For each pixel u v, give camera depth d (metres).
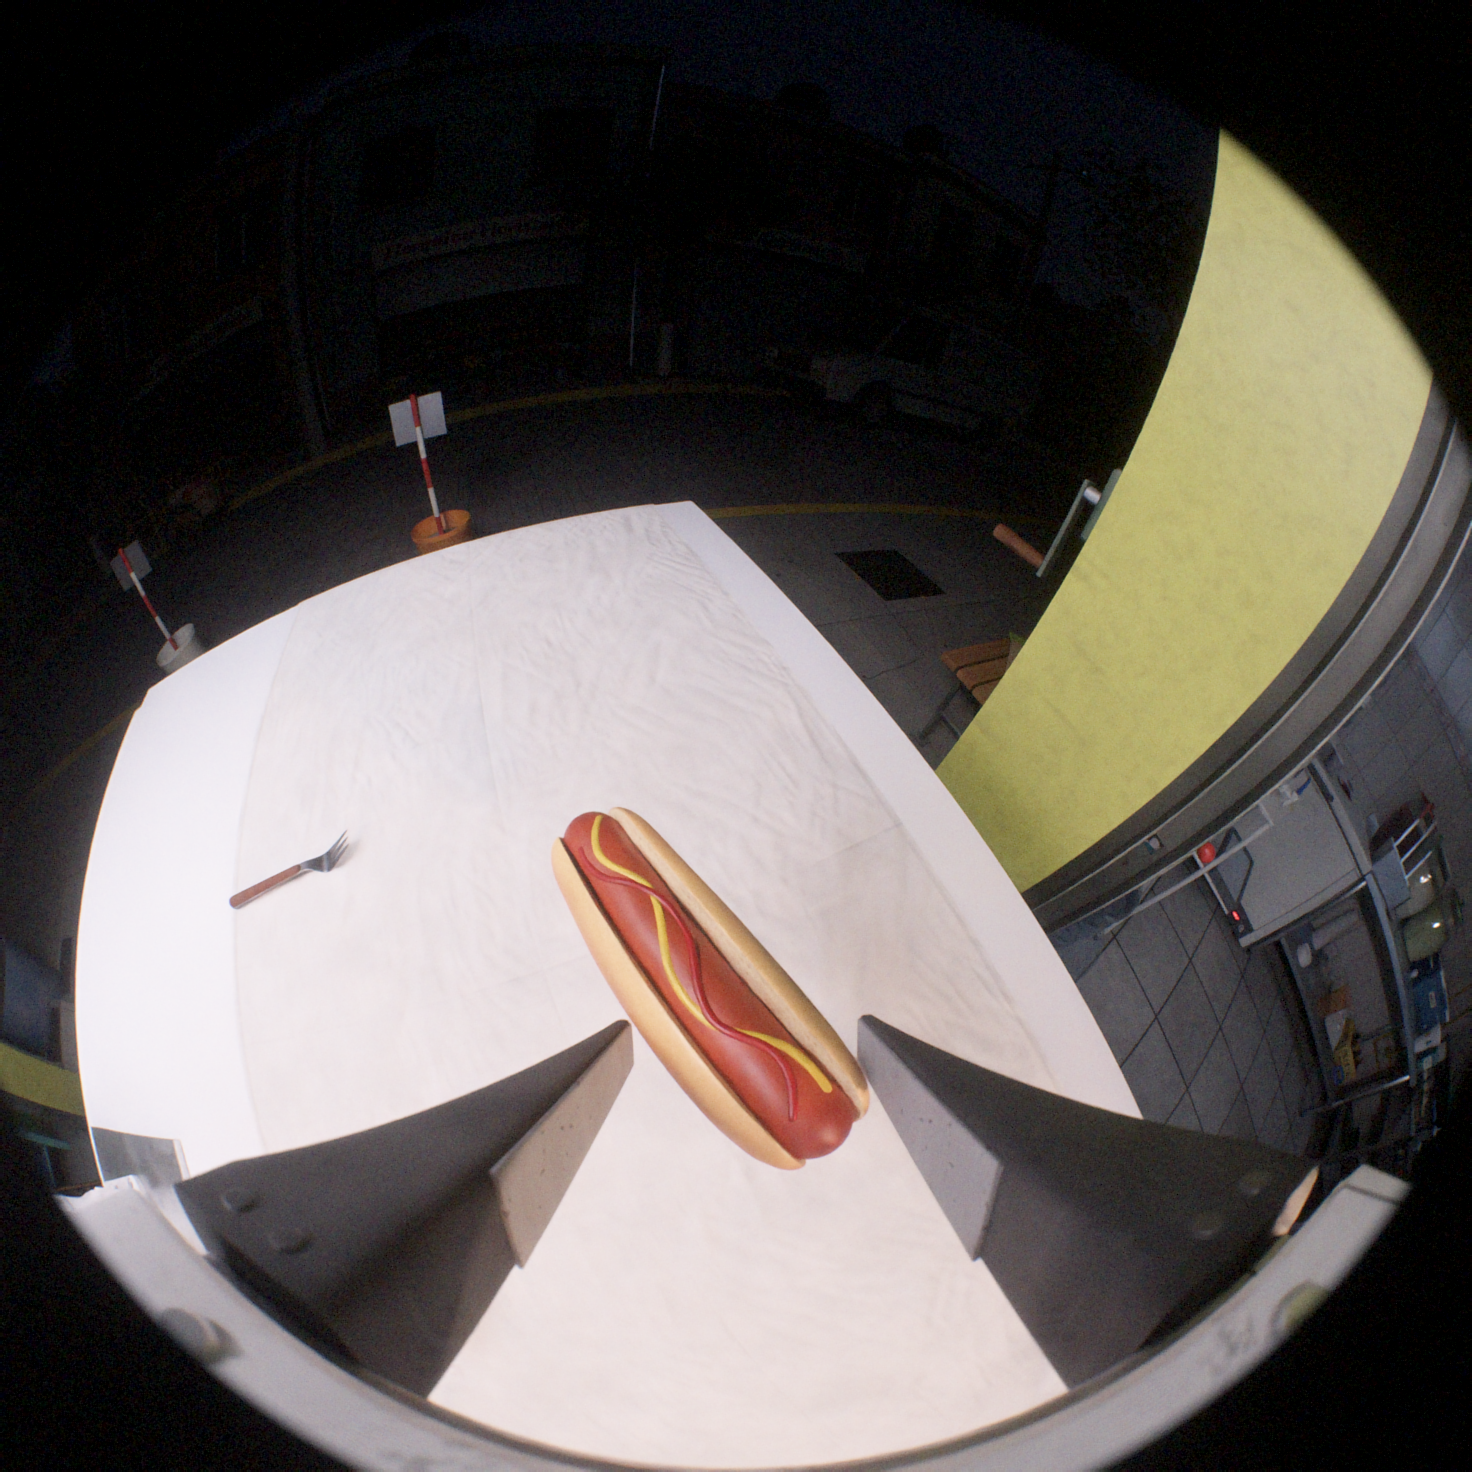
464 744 0.454
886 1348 0.143
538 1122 0.060
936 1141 0.060
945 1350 0.131
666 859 0.156
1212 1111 0.763
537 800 0.426
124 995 0.161
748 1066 0.106
